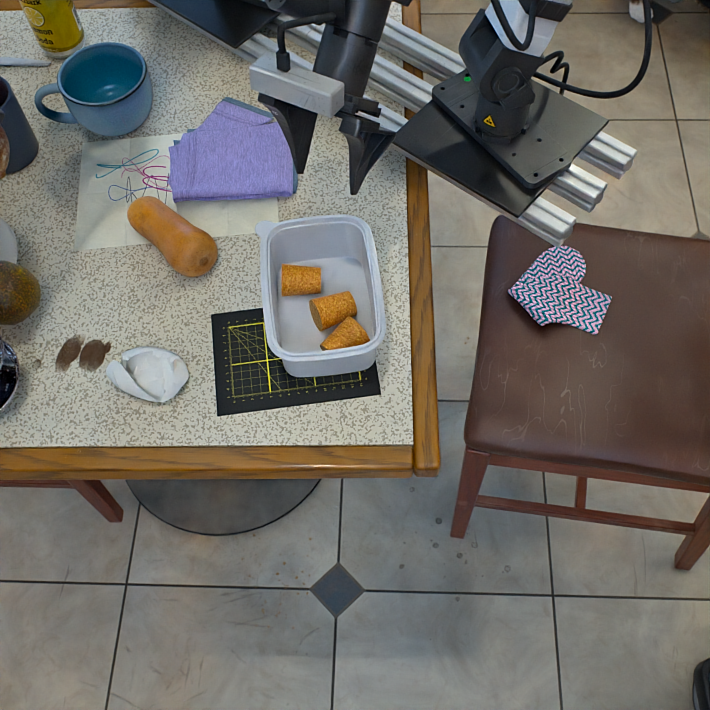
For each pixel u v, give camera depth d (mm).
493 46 893
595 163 1046
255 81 781
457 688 1467
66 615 1550
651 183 1994
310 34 1142
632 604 1526
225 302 974
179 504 1623
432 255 1914
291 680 1482
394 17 1199
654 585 1541
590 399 1191
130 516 1638
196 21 1153
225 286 985
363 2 795
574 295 1267
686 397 1188
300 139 902
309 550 1594
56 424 906
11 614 1554
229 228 1025
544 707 1447
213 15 1158
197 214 1038
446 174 1011
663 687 1457
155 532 1621
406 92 1087
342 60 813
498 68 905
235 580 1571
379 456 875
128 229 1030
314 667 1492
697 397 1188
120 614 1548
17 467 883
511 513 1616
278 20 1164
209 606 1549
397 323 953
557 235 976
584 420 1177
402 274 985
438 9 2312
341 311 927
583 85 2155
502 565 1568
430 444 879
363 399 908
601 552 1573
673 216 1945
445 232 1944
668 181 1995
